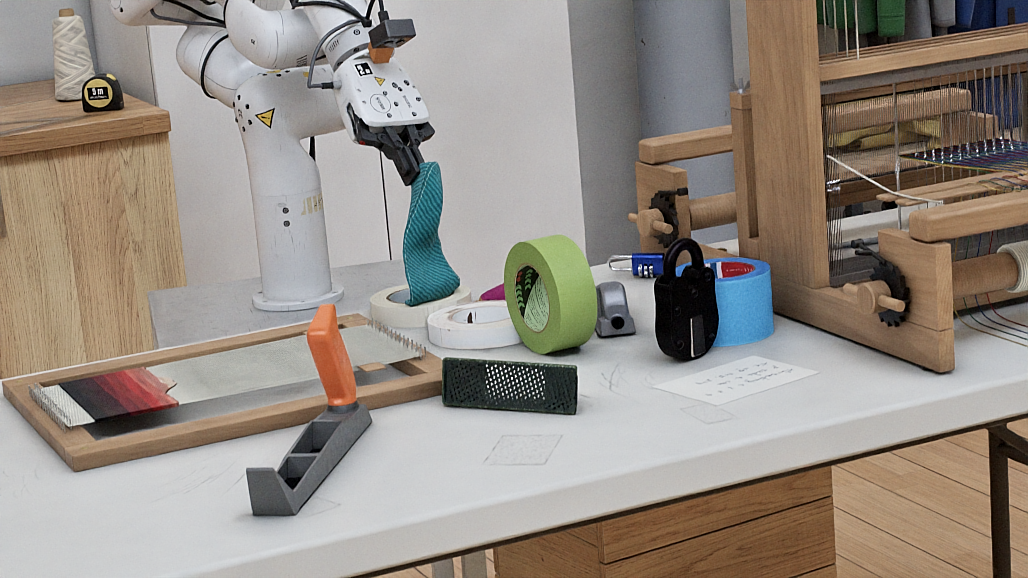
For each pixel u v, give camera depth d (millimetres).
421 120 2684
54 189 3935
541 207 4596
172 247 4050
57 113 4064
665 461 2079
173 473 2157
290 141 2860
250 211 4323
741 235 2636
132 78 4345
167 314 2938
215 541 1955
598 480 2050
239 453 2203
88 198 3965
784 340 2442
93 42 4584
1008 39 2534
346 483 2083
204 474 2146
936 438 2284
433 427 2234
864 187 2677
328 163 4374
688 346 2384
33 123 3967
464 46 4452
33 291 3954
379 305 2650
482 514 2003
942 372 2274
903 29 4816
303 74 2881
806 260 2463
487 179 4530
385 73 2690
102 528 2015
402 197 4457
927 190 2367
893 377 2271
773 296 2545
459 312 2594
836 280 2500
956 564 3699
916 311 2278
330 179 4383
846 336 2413
